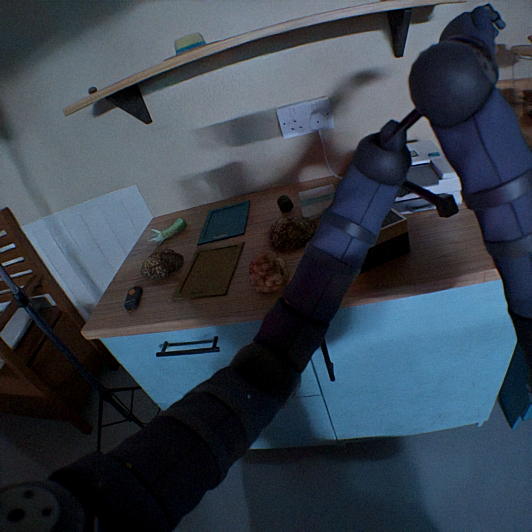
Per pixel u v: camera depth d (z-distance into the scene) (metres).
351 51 0.815
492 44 0.261
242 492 1.062
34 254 1.323
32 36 0.812
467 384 0.802
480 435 0.960
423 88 0.232
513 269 0.250
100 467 0.218
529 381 0.282
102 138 1.022
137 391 1.572
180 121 0.977
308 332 0.410
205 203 1.142
